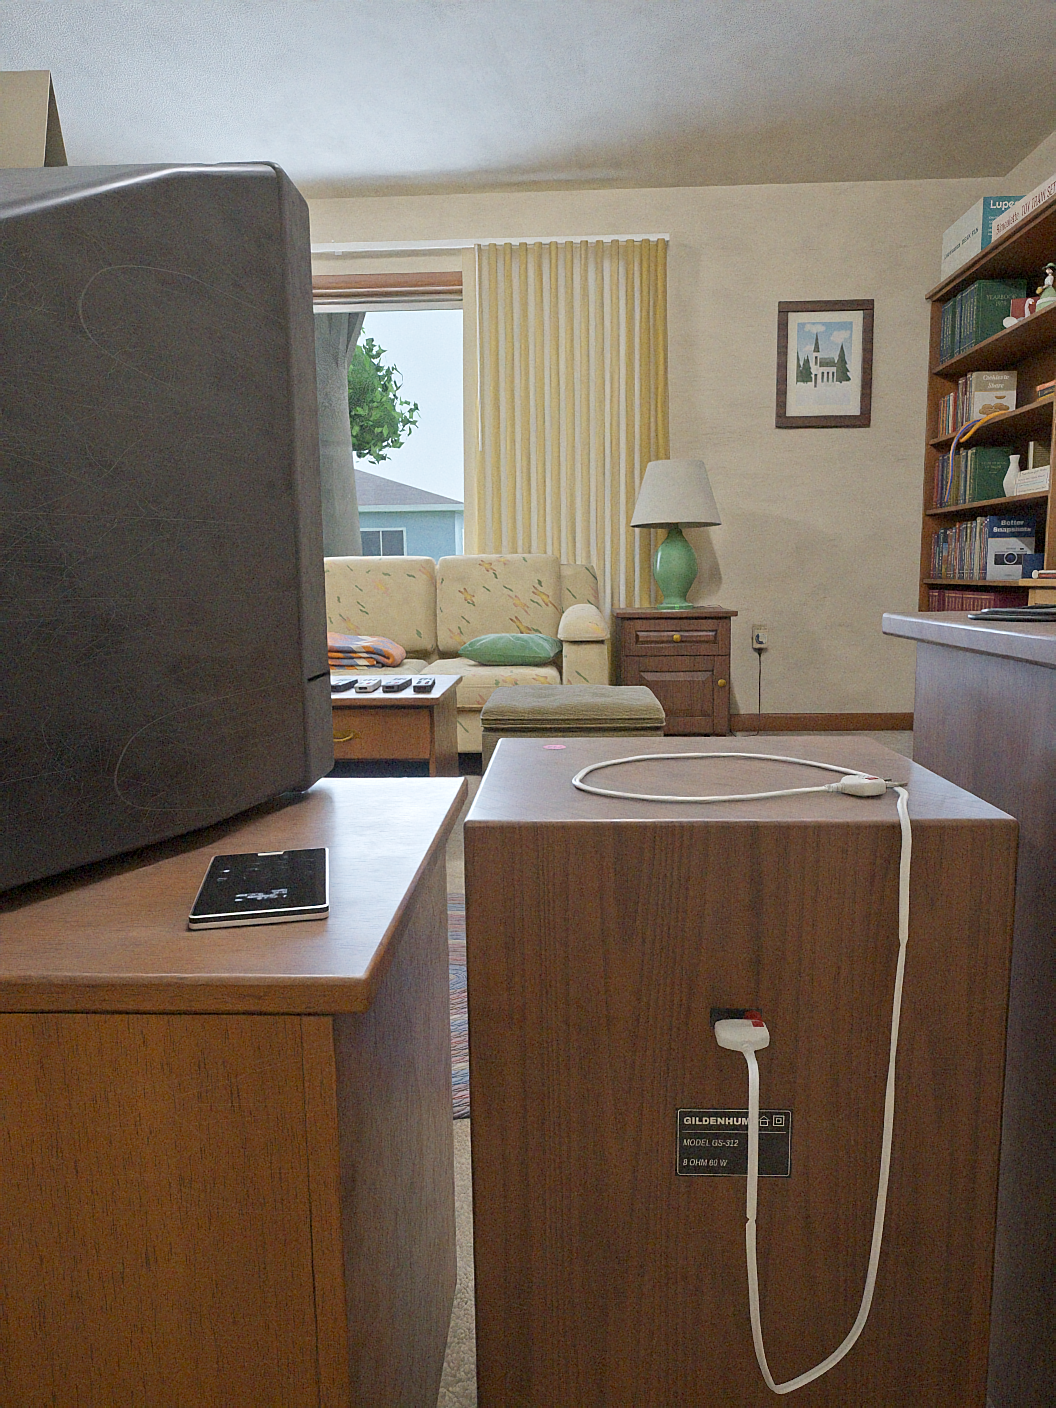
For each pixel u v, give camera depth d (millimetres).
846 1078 564
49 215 608
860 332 4219
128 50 3041
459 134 3655
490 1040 570
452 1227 995
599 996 563
